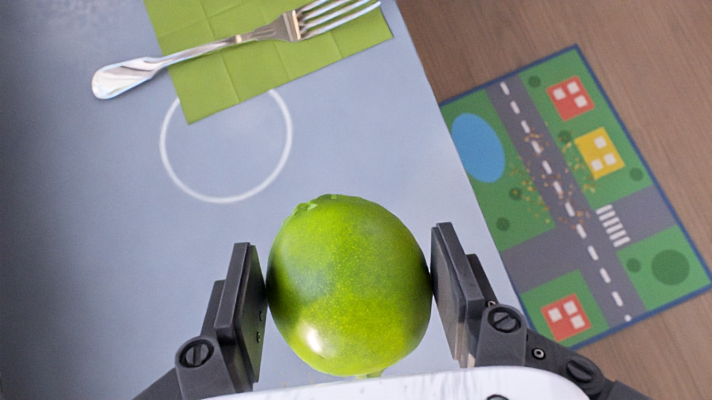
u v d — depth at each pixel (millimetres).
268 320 275
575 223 1126
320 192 288
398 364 265
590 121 1173
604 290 1092
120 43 317
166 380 122
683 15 1220
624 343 1073
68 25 323
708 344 1061
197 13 317
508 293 269
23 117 311
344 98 299
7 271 291
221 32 313
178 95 306
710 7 1219
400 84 298
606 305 1085
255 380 143
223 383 114
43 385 276
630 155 1150
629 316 1077
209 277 282
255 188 291
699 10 1219
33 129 309
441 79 1228
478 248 275
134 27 319
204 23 315
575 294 1094
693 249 1097
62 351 279
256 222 287
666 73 1192
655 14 1225
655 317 1080
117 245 289
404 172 287
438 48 1246
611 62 1207
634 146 1154
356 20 308
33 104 312
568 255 1113
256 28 306
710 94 1174
